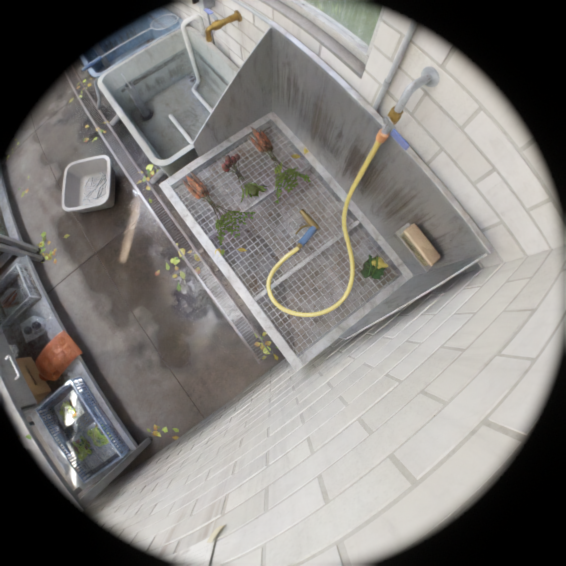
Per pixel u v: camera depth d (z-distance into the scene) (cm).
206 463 90.3
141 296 191.4
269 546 34.4
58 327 167.0
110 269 194.1
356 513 31.2
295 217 126.1
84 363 167.4
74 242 197.0
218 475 73.5
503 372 35.0
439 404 40.0
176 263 194.4
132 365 184.5
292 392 103.4
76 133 211.0
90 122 212.4
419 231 83.0
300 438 63.3
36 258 185.7
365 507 31.3
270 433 78.5
